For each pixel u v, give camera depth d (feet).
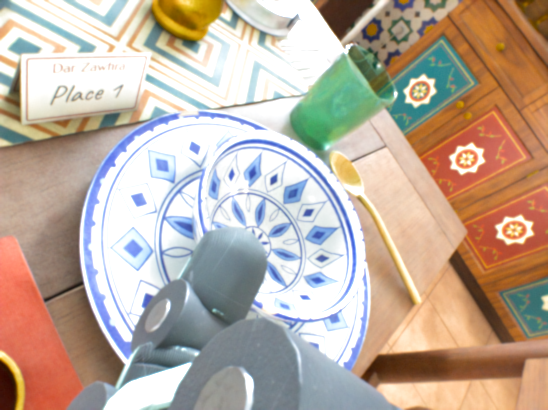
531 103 4.860
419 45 5.558
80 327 0.672
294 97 1.434
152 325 0.324
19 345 0.585
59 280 0.688
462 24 5.093
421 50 5.562
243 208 0.941
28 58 0.678
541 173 5.002
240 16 1.459
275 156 0.941
